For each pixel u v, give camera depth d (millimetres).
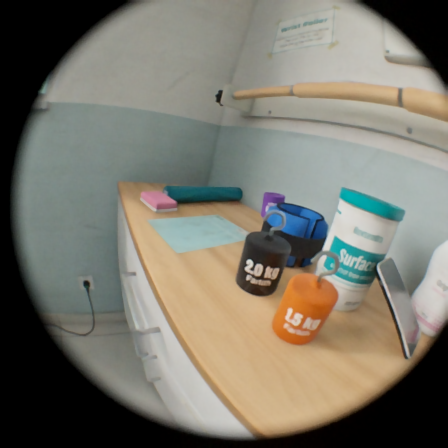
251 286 275
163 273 275
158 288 242
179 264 310
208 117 866
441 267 203
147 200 511
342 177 480
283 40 605
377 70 367
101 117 590
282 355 178
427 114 221
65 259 637
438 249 223
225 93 635
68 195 596
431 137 278
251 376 147
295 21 548
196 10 599
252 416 101
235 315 231
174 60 669
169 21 566
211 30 689
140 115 686
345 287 257
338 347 192
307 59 536
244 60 788
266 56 680
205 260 342
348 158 465
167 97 723
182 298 238
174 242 372
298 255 355
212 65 773
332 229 292
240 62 811
